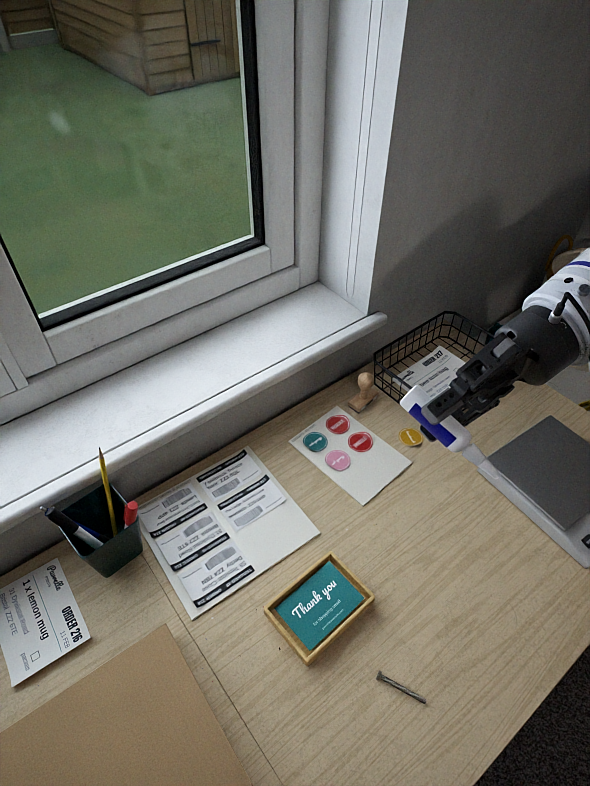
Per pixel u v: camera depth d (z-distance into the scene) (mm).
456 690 651
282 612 704
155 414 817
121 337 861
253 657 677
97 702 595
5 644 685
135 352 881
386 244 903
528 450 868
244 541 788
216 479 866
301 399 1029
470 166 925
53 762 554
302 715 631
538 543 792
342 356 1031
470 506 838
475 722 626
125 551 768
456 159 886
